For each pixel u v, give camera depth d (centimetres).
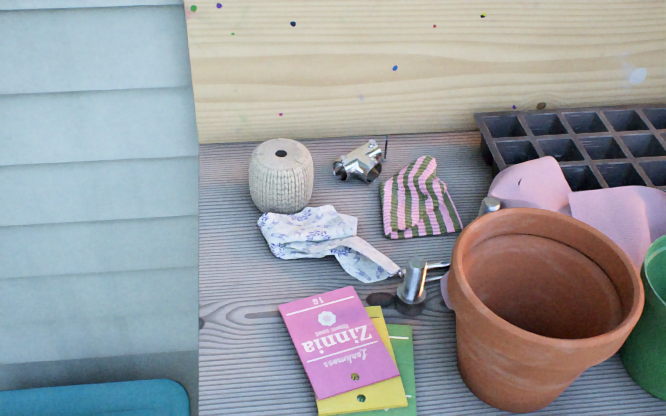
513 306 68.7
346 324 69.6
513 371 57.9
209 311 72.3
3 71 87.8
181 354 133.0
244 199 84.8
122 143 97.1
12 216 104.1
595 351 53.4
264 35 82.4
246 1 79.2
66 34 85.7
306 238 77.3
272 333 70.4
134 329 126.0
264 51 83.8
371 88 89.0
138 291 118.9
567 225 62.7
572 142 86.1
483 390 63.4
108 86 90.4
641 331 63.3
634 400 65.4
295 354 68.6
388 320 71.8
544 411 64.5
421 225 81.2
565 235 63.4
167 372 135.6
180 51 88.5
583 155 83.8
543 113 90.0
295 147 80.6
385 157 90.1
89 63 88.3
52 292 117.1
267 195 79.6
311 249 76.6
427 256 78.4
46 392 121.1
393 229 79.3
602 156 88.5
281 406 64.4
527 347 53.7
